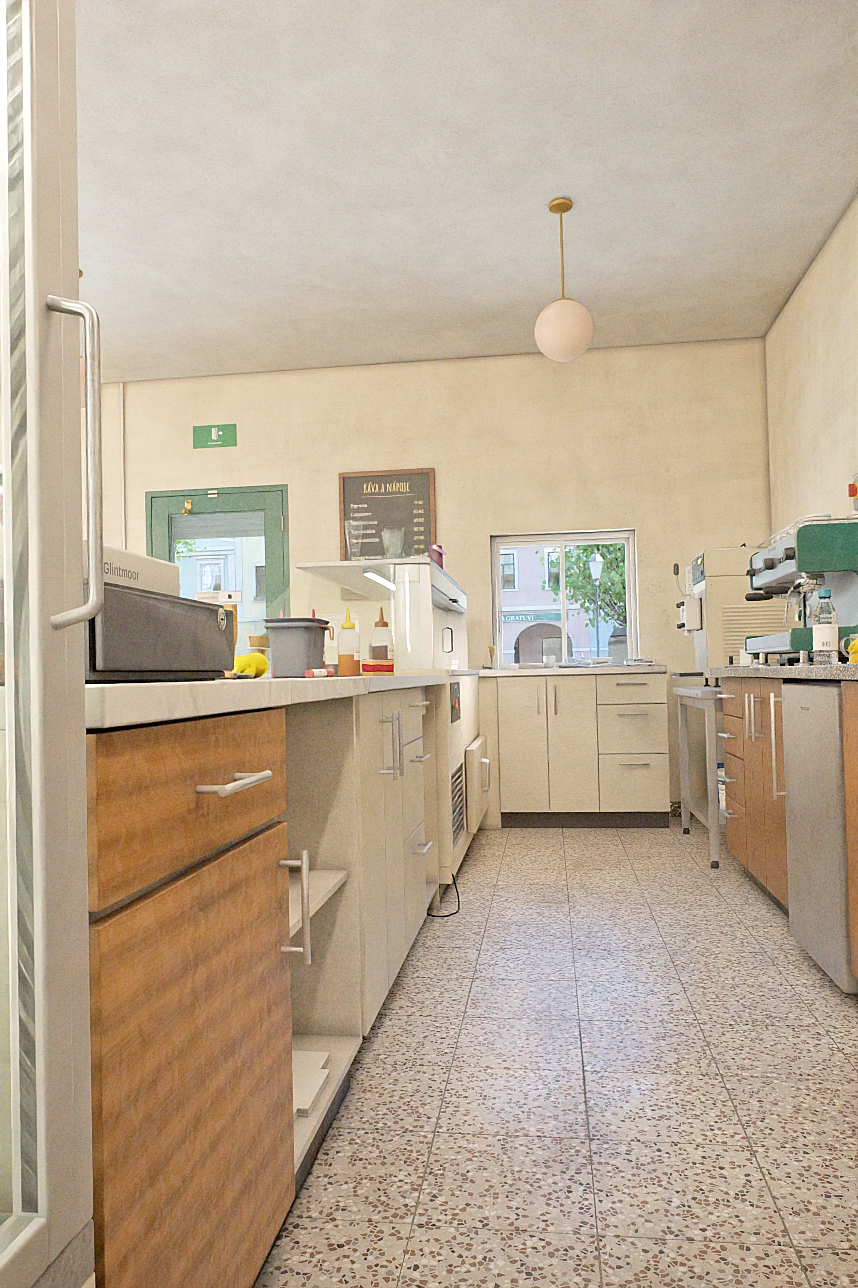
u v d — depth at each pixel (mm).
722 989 2534
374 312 4985
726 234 4179
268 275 4495
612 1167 1640
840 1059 2066
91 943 814
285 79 3022
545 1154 1690
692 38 2870
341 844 1982
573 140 3409
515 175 3641
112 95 3082
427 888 3390
